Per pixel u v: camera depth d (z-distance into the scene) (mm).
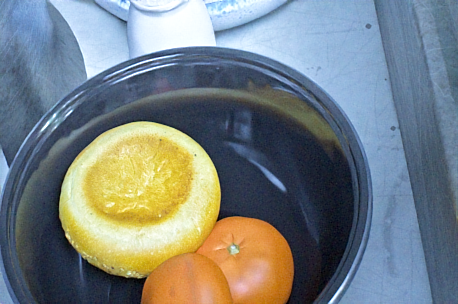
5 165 720
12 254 589
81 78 741
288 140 637
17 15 653
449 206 513
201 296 563
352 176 587
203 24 658
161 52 649
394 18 636
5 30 642
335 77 723
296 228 641
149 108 653
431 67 545
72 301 625
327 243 614
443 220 536
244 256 610
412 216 656
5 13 640
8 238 593
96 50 764
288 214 647
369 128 696
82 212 605
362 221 567
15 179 614
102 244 597
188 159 624
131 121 653
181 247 600
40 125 632
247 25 758
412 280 632
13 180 613
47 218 625
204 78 647
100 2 744
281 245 618
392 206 662
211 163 628
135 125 641
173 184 616
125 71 647
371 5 752
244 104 645
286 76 628
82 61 752
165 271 577
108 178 619
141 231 597
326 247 615
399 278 634
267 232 619
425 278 631
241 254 611
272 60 634
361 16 748
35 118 685
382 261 642
